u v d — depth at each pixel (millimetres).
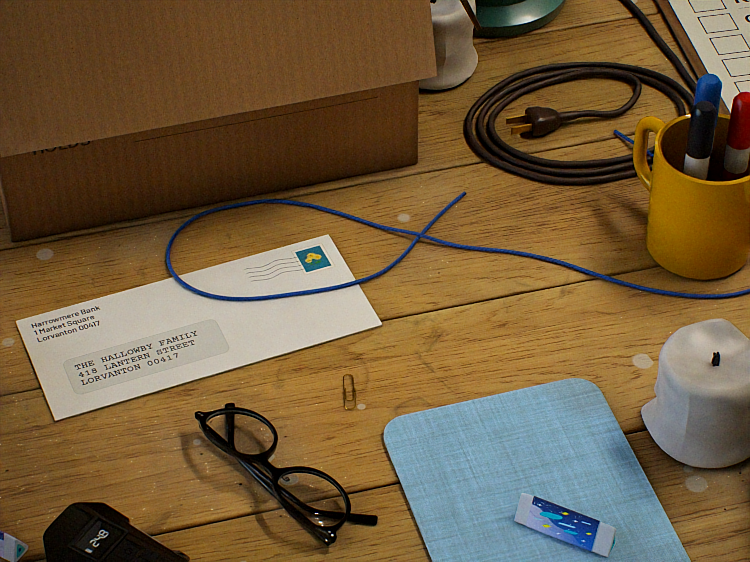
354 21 1352
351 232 1441
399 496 1251
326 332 1360
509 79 1571
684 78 1574
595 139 1522
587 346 1352
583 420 1295
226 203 1466
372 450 1281
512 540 1219
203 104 1345
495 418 1297
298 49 1349
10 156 1379
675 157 1408
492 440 1282
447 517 1233
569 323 1369
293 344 1351
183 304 1382
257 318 1371
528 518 1223
